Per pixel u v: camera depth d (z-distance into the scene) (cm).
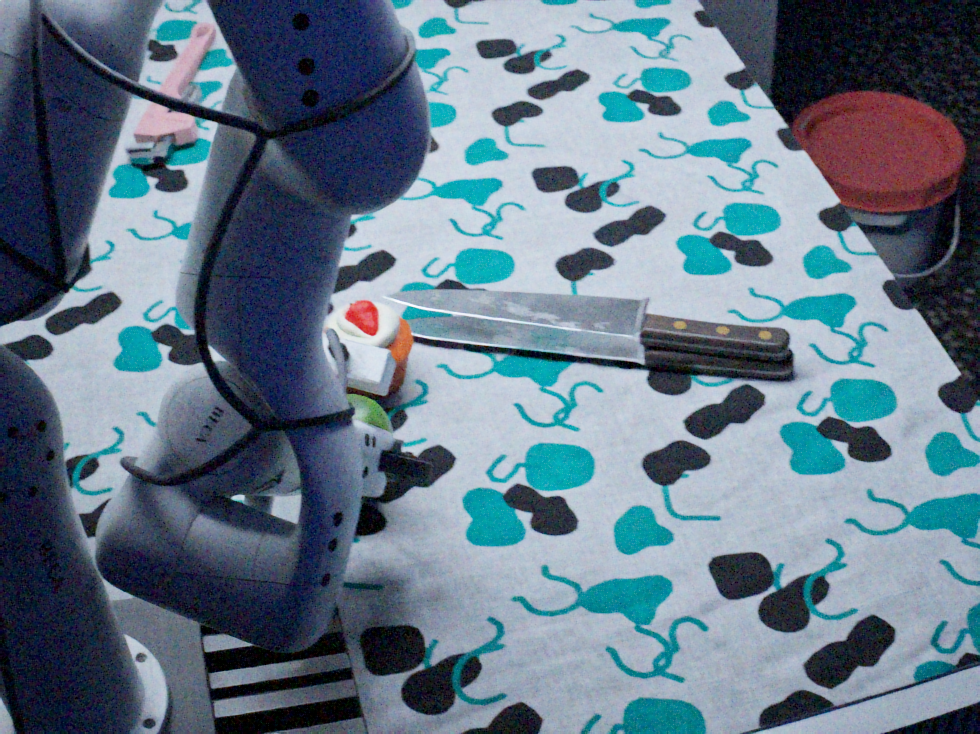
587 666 94.5
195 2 170.9
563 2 172.7
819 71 339.0
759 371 119.2
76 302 124.0
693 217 138.3
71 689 75.4
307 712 86.2
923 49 348.9
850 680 93.7
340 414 75.4
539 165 144.8
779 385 119.1
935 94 331.9
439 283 129.0
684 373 120.2
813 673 94.3
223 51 161.5
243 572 73.1
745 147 148.4
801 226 137.5
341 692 86.9
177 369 117.6
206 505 75.8
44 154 64.6
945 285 274.4
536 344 121.2
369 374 93.5
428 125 72.8
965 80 337.5
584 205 139.4
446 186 141.3
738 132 150.6
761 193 141.8
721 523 106.2
